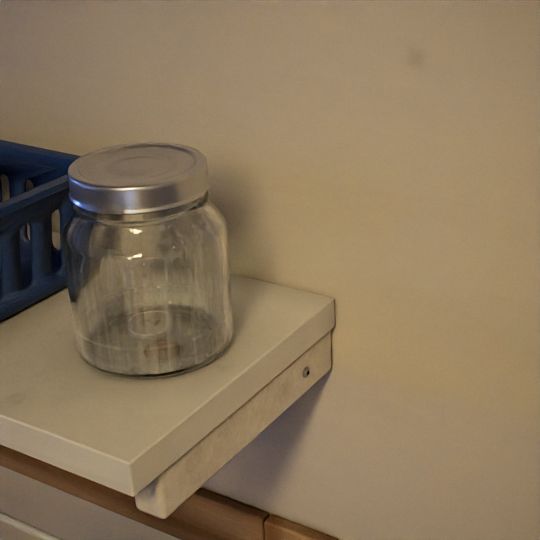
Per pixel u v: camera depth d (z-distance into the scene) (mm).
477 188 489
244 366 497
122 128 600
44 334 537
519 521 553
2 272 535
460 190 495
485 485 556
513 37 451
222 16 531
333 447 607
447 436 557
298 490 638
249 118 547
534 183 473
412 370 553
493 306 510
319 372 567
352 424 592
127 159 489
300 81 521
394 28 481
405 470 583
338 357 578
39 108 632
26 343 529
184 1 541
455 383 541
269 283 580
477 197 491
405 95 491
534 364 510
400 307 541
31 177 596
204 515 679
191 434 465
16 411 470
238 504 665
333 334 573
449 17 464
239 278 588
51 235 602
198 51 548
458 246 507
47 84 620
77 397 479
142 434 448
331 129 522
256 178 560
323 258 556
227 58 540
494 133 474
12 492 819
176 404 469
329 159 529
